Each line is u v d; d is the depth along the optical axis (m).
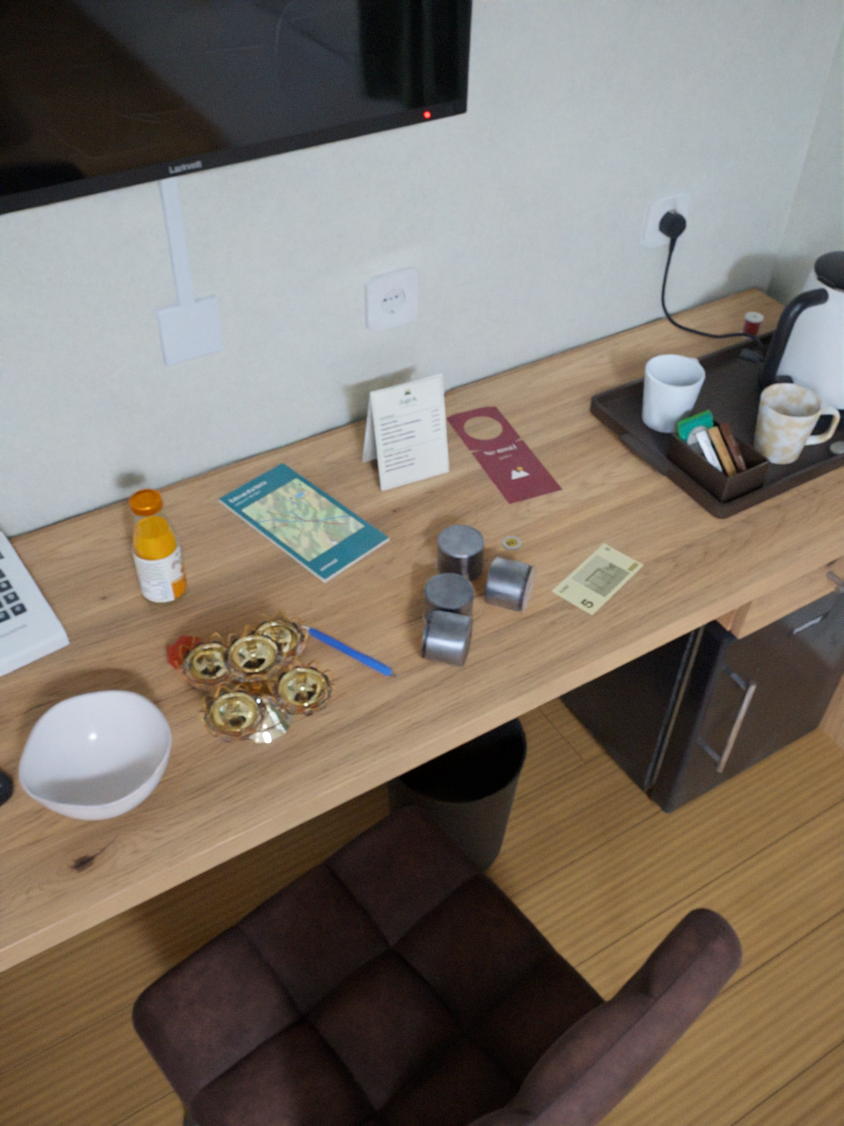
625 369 1.692
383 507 1.437
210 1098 1.158
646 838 1.930
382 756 1.142
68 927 1.010
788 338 1.481
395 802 1.751
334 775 1.123
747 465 1.479
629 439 1.516
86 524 1.398
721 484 1.425
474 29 1.294
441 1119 1.141
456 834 1.718
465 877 1.360
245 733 1.058
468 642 1.239
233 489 1.456
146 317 1.301
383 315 1.485
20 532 1.400
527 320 1.661
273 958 1.272
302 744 1.151
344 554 1.361
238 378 1.433
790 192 1.809
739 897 1.849
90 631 1.262
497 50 1.330
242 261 1.324
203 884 1.844
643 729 1.873
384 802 1.972
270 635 1.178
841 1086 1.625
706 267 1.814
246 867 1.869
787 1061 1.650
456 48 1.212
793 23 1.569
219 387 1.425
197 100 1.091
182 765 1.128
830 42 1.635
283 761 1.134
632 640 1.272
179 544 1.266
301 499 1.437
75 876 1.032
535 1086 0.778
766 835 1.940
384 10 1.138
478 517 1.426
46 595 1.303
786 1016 1.701
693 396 1.516
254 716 1.094
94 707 1.117
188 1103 1.171
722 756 1.758
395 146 1.338
